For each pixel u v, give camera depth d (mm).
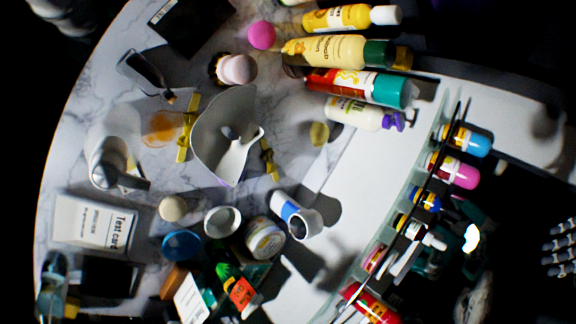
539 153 239
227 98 328
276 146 468
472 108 364
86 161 230
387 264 296
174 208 341
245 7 300
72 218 224
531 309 149
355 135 542
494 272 225
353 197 480
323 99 506
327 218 500
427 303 278
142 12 209
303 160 544
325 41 294
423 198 317
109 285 323
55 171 197
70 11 211
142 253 340
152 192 321
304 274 473
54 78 571
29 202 604
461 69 334
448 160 300
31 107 525
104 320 390
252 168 448
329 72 392
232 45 318
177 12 234
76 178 224
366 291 312
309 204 532
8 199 500
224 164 379
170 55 263
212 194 406
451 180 298
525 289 173
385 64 243
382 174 457
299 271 485
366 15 279
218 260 401
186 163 347
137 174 292
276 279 513
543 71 188
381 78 310
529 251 195
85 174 234
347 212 475
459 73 348
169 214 338
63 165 205
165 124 299
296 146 508
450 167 294
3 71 353
